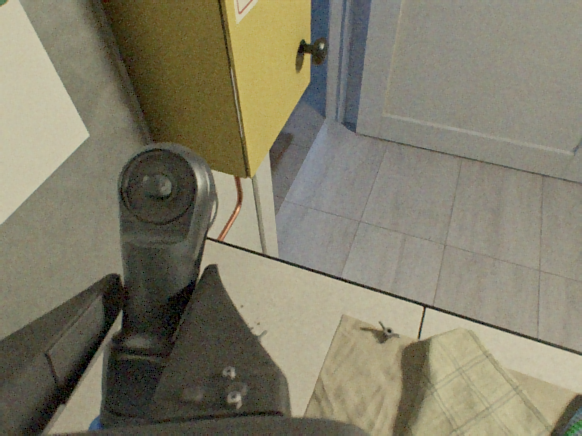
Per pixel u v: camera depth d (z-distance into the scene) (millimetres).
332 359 479
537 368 469
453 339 476
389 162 1765
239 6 351
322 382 464
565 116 1503
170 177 149
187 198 150
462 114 1638
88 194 400
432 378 444
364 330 499
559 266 1445
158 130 477
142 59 405
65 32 330
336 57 1700
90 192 402
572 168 1625
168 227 148
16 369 108
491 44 1410
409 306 517
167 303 147
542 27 1321
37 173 338
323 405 449
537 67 1414
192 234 149
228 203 760
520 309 1352
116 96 400
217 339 113
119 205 149
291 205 1636
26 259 353
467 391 444
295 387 462
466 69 1502
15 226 334
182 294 151
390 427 435
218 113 423
